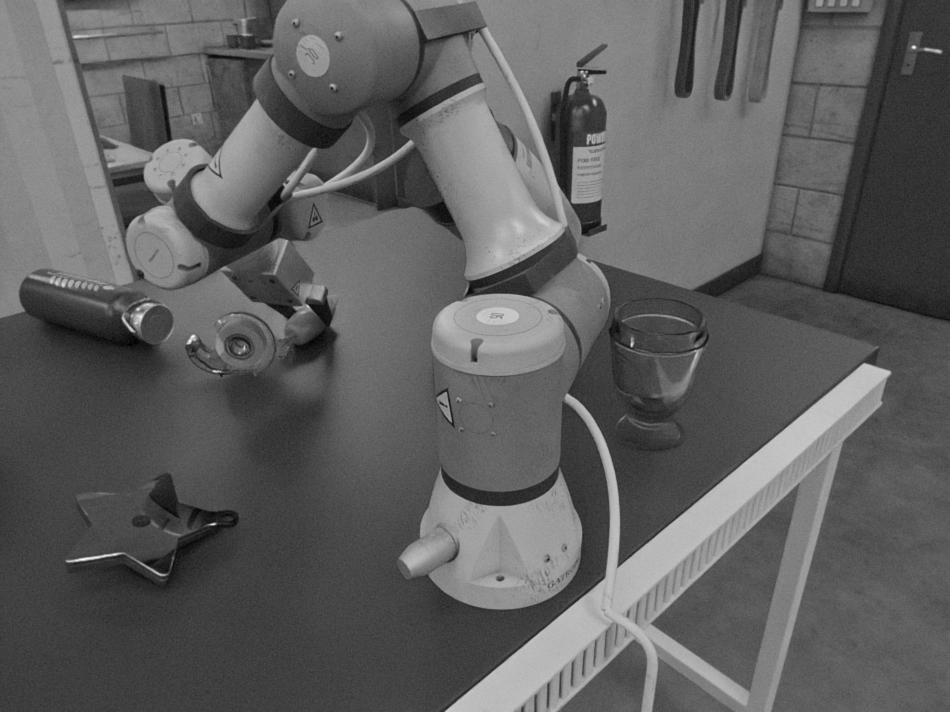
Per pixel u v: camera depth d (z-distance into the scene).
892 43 2.699
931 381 2.488
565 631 0.498
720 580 1.703
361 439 0.711
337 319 0.970
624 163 2.389
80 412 0.775
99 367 0.867
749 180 3.058
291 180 0.593
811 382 0.782
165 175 0.643
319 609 0.519
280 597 0.530
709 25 2.467
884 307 3.042
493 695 0.455
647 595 0.542
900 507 1.913
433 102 0.510
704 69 2.536
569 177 2.026
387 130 4.431
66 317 0.918
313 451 0.696
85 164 1.268
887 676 1.458
